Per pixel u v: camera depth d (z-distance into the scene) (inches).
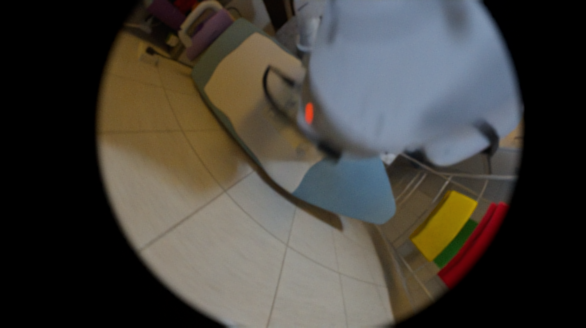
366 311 3.73
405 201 31.48
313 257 8.63
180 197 4.87
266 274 4.79
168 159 5.70
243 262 4.67
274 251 6.94
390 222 29.81
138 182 2.82
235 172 11.19
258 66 13.02
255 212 9.14
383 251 18.72
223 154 11.66
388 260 15.84
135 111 4.37
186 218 4.27
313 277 6.39
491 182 9.57
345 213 12.78
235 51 13.10
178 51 13.09
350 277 8.04
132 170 2.76
